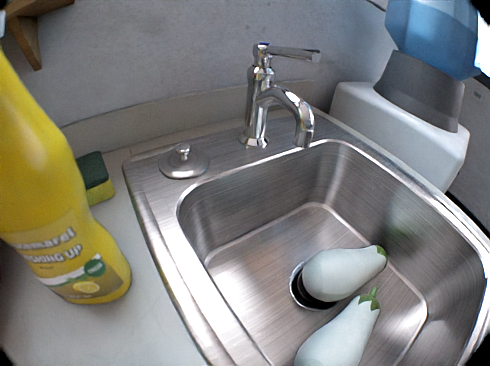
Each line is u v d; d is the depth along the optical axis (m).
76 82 0.230
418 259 0.283
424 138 0.320
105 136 0.290
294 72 0.428
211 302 0.159
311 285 0.260
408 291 0.288
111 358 0.112
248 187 0.317
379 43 0.518
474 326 0.102
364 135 0.439
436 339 0.162
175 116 0.339
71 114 0.250
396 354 0.206
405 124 0.347
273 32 0.345
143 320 0.142
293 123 0.402
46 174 0.075
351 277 0.248
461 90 0.283
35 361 0.081
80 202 0.100
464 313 0.146
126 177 0.260
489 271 0.151
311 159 0.370
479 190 1.153
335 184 0.410
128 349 0.121
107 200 0.233
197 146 0.322
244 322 0.266
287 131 0.375
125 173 0.266
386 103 0.378
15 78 0.057
